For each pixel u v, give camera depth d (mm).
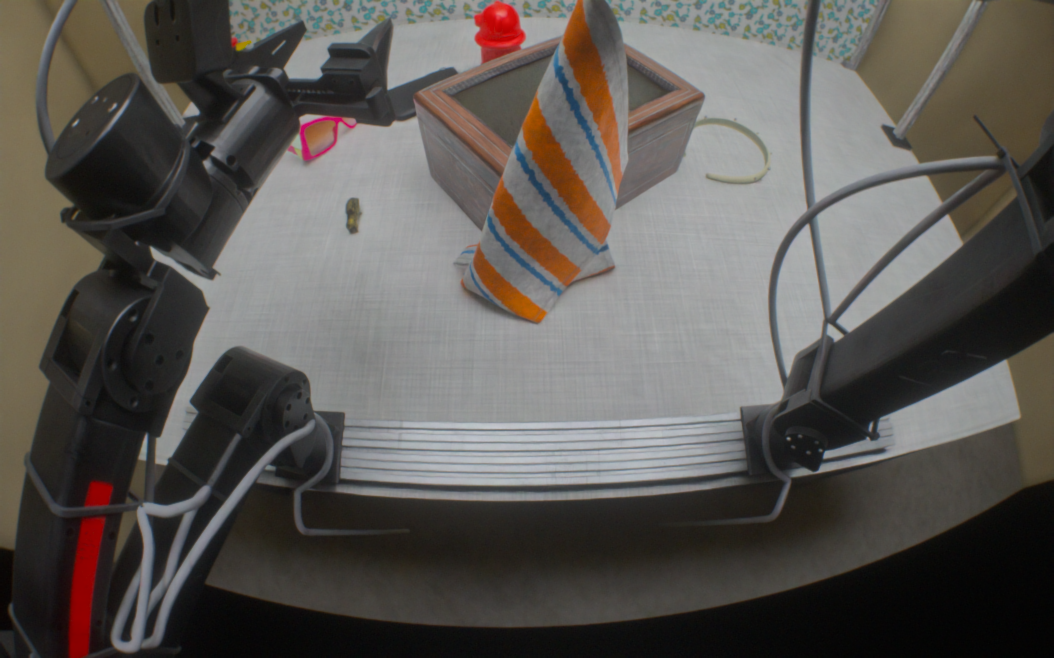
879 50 791
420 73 677
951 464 1107
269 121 202
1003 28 549
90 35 587
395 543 1058
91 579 120
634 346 461
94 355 129
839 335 468
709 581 1013
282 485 388
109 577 133
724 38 773
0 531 403
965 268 146
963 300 142
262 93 196
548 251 421
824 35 726
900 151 649
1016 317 115
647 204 546
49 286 692
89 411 127
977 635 276
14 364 559
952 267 158
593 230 426
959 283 148
